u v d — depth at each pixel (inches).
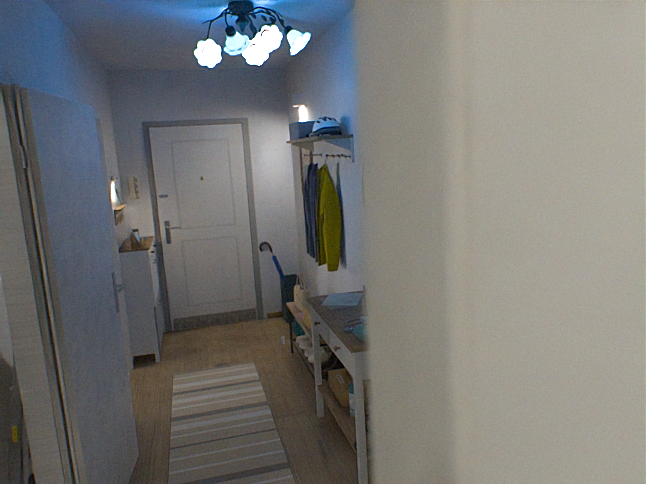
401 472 22.94
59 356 83.39
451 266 16.59
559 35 10.90
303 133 156.17
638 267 10.07
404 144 19.14
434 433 19.13
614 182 10.27
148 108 195.06
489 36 12.55
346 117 137.34
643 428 10.41
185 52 164.72
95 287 100.74
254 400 146.81
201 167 202.20
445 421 18.13
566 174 11.19
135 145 195.87
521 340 12.92
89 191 101.80
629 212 10.09
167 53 164.67
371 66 21.57
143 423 137.94
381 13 20.00
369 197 23.40
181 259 205.61
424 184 17.87
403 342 21.18
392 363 22.67
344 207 147.27
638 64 9.57
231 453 121.45
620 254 10.36
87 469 88.69
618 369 10.72
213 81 199.46
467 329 17.05
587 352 11.31
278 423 134.00
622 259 10.34
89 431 91.13
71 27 126.52
